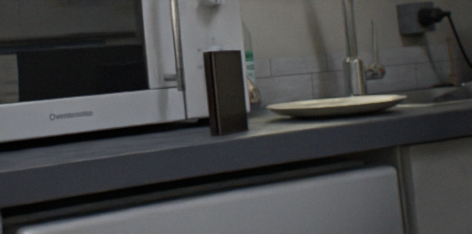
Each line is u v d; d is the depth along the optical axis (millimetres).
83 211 984
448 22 2036
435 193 1165
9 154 1054
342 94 1845
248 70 1594
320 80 1820
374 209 1107
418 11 1930
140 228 946
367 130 1092
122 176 923
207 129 1180
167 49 1204
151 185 1100
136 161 933
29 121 1099
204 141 985
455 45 2016
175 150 957
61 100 1122
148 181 938
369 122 1094
